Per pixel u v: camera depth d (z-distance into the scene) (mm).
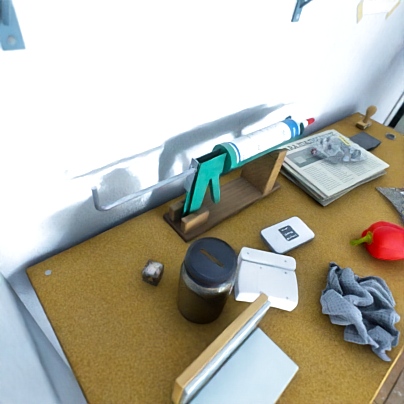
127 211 584
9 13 264
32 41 303
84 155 434
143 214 596
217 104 560
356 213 682
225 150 509
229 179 710
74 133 401
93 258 510
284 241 572
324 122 977
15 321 369
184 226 544
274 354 415
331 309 443
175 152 568
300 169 718
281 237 579
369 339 434
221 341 341
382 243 546
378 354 447
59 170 422
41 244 488
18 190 399
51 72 334
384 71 1053
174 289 488
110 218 563
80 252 515
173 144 550
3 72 304
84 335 419
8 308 367
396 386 1248
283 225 603
